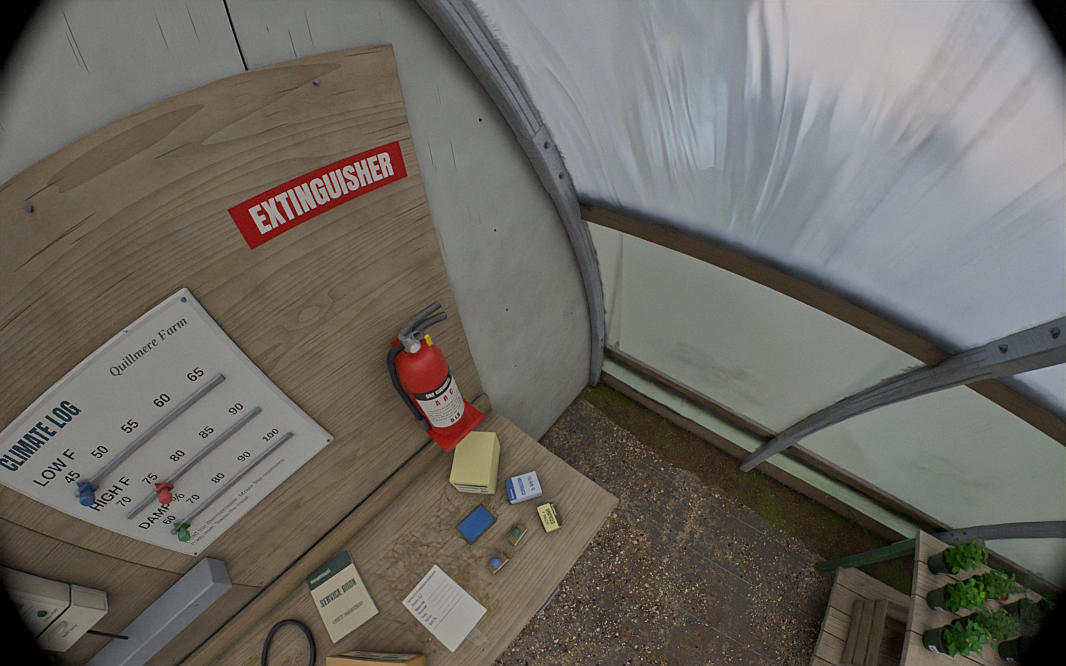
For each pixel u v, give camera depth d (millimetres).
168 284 285
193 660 387
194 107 229
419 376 615
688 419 1818
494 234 810
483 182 697
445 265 726
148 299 267
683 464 1732
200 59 214
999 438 422
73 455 199
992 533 554
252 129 297
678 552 1374
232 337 386
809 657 852
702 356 1342
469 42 440
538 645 1105
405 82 443
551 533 812
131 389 265
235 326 385
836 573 1000
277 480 527
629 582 1295
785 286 685
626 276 1226
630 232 928
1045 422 271
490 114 614
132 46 147
